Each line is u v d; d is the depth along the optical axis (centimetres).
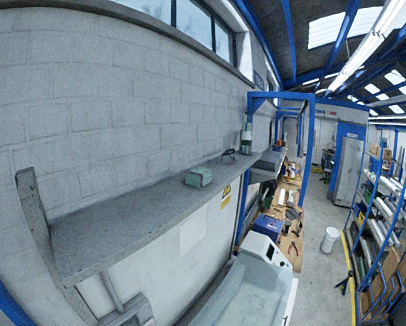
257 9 113.9
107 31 31.1
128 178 44.0
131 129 43.1
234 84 95.0
